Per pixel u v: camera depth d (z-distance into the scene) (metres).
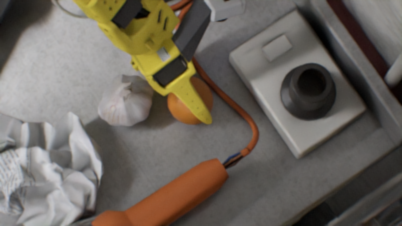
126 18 0.965
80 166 1.086
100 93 1.115
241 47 1.088
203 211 1.088
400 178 0.288
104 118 1.085
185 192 1.036
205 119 1.059
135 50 0.993
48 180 1.072
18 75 1.120
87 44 1.127
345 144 1.102
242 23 1.131
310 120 1.070
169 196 1.035
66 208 1.067
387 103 1.050
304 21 1.094
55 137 1.084
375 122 1.107
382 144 1.102
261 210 1.088
